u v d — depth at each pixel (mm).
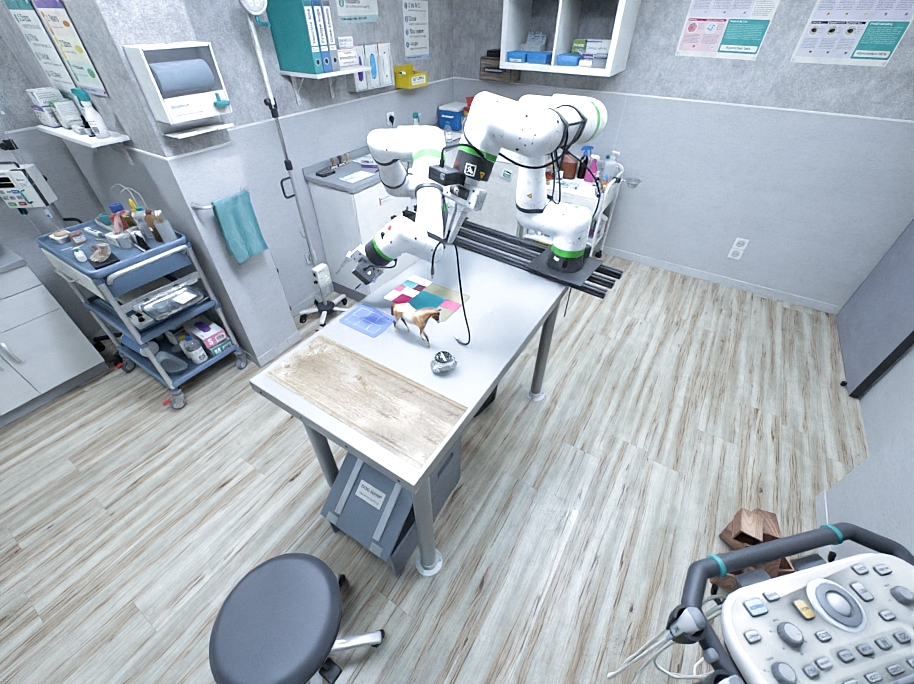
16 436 2069
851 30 2127
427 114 3318
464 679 1329
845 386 2335
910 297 2077
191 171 1753
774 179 2641
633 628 1437
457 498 1812
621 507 1780
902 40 2057
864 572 764
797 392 2303
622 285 3168
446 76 3359
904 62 2092
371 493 1489
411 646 1397
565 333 2711
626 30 2473
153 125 1584
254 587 1103
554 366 2466
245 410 2201
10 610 1479
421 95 3175
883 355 2101
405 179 1797
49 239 1922
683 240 3154
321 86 2408
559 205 1549
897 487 1373
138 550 1640
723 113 2597
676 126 2771
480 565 1597
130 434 2079
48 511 1765
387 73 2707
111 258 1755
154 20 1475
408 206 2866
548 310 1513
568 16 2580
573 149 3225
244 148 2145
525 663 1361
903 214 2403
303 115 2370
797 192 2614
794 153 2517
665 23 2513
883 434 1947
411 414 1122
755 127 2550
